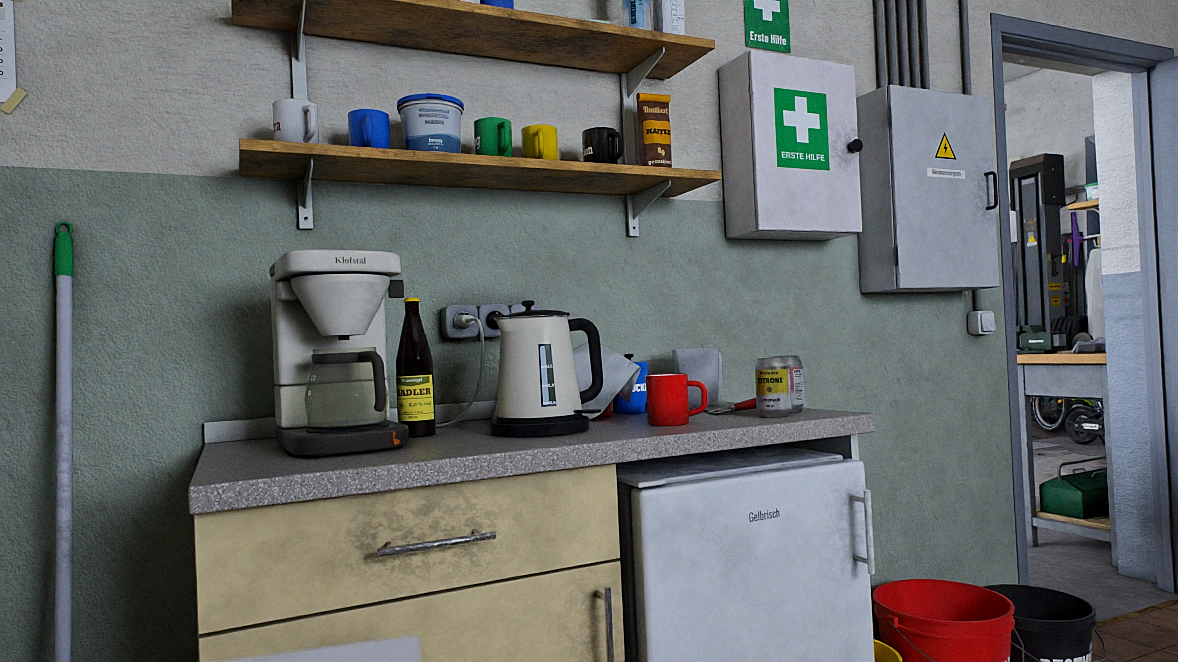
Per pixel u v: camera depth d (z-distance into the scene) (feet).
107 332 4.647
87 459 4.590
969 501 7.775
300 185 5.086
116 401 4.659
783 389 4.762
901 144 6.842
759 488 4.327
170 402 4.779
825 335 7.028
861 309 7.221
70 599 4.152
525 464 3.771
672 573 4.072
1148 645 8.002
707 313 6.495
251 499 3.247
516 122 5.801
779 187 6.258
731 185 6.473
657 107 5.886
